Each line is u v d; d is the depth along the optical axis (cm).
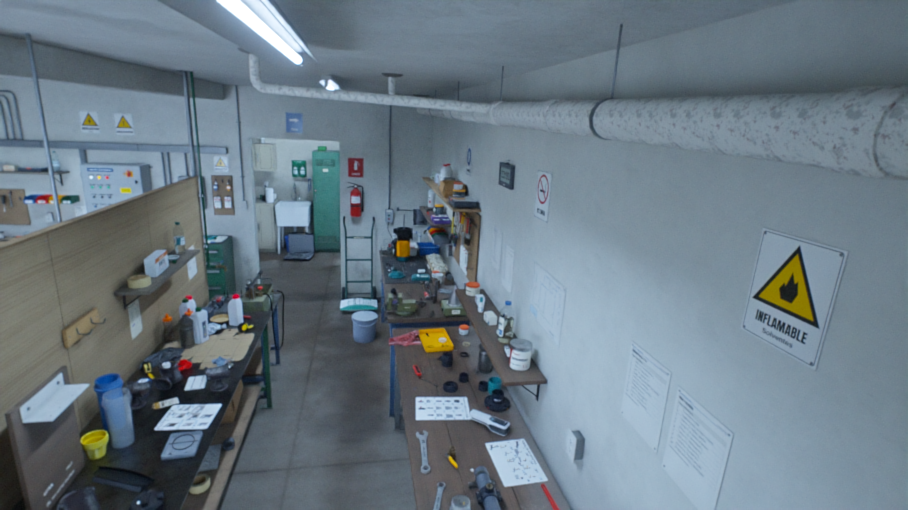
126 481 204.2
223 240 575.6
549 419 230.6
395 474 333.5
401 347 336.6
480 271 365.6
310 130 585.4
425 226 644.4
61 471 195.5
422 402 272.4
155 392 269.0
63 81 259.2
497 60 217.9
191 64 318.5
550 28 140.0
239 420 348.7
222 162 576.4
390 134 599.5
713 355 122.8
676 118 98.3
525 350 236.4
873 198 84.3
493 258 328.2
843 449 89.6
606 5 110.6
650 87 149.6
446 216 476.1
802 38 97.9
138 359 296.0
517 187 278.1
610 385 173.8
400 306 378.8
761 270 107.7
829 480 92.3
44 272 208.6
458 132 449.2
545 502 204.8
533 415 252.2
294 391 426.5
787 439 101.4
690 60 131.4
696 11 111.8
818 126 67.0
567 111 151.0
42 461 183.9
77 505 182.7
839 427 90.4
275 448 353.1
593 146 186.6
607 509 176.0
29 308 199.2
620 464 167.1
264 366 407.1
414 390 284.2
